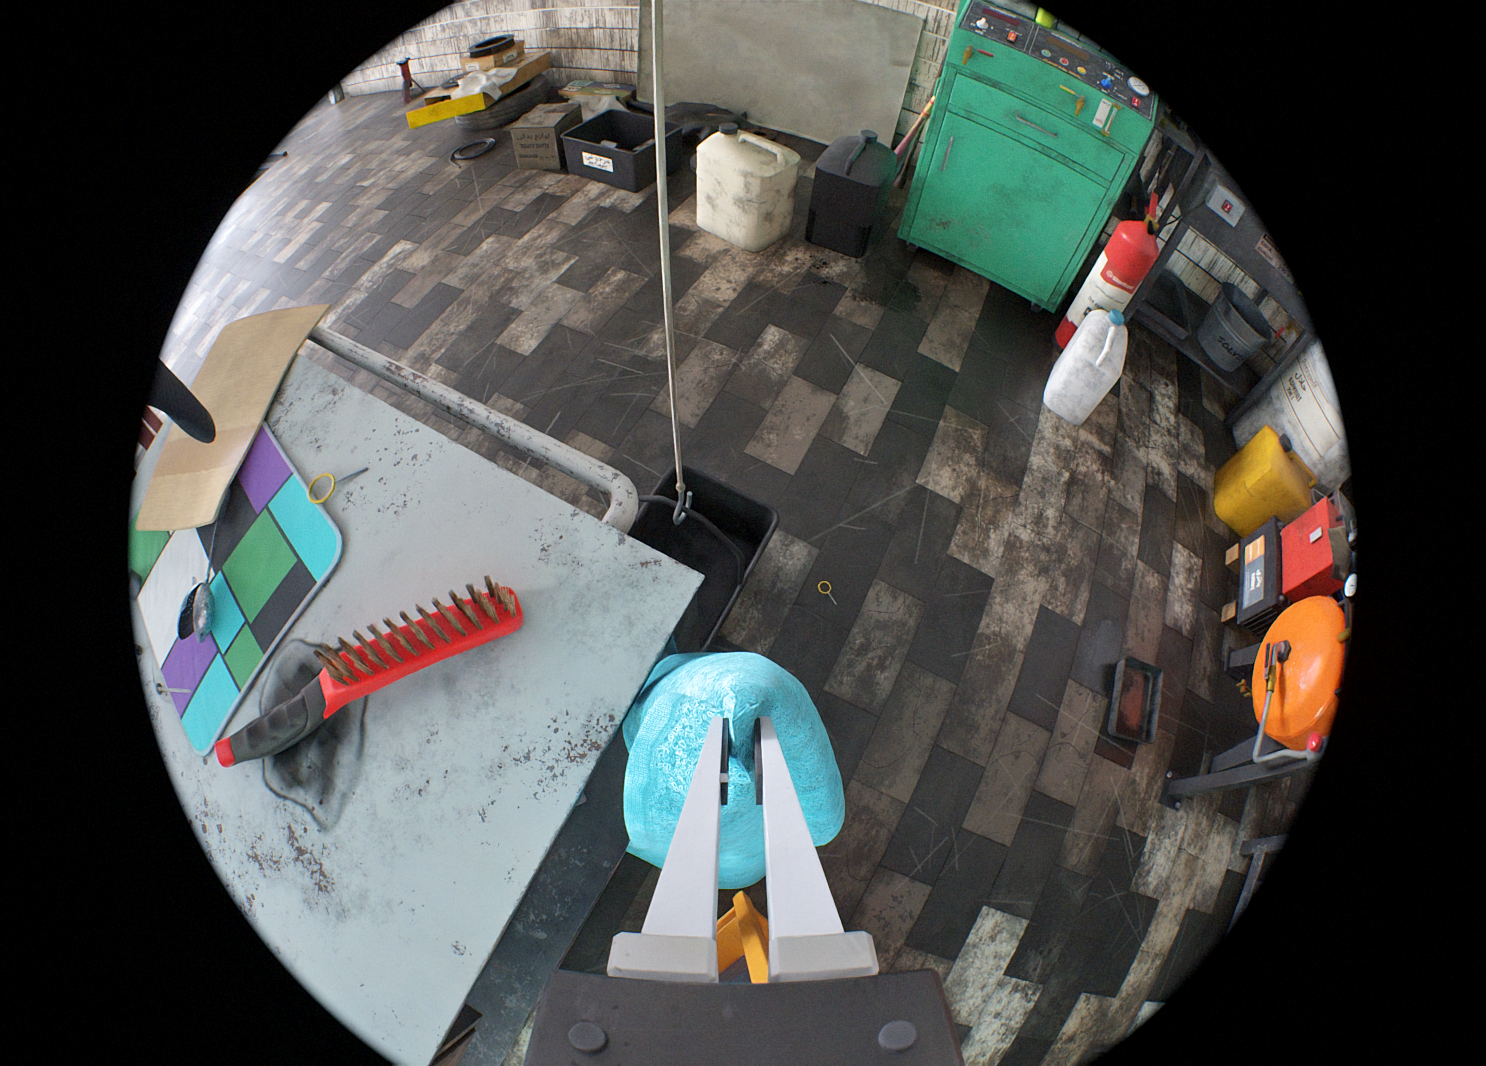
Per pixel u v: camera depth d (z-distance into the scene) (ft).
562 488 4.752
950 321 5.794
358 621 1.200
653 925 0.336
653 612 1.257
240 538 1.242
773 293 5.769
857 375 5.380
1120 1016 3.043
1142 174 5.185
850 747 4.061
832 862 3.726
